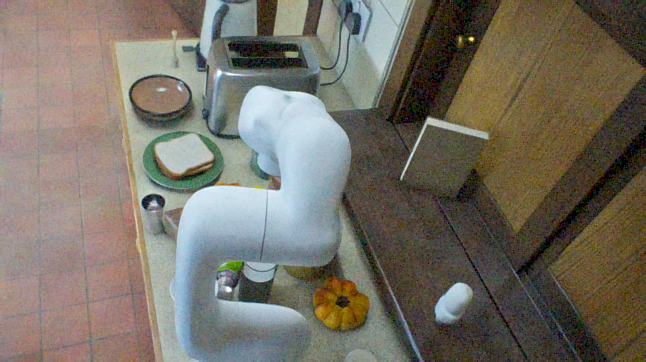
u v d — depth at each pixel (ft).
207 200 1.783
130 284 6.495
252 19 4.491
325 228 1.808
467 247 3.563
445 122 3.431
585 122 2.853
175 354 3.056
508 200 3.506
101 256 6.664
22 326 5.924
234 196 1.803
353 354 3.052
